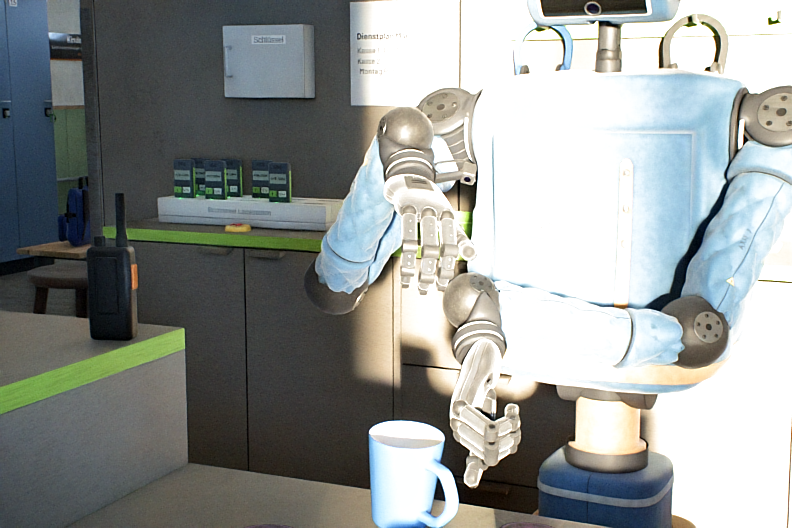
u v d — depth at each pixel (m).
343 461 2.962
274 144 3.425
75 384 1.402
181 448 1.615
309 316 2.942
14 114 7.896
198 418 3.124
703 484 2.599
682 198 1.617
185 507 1.458
